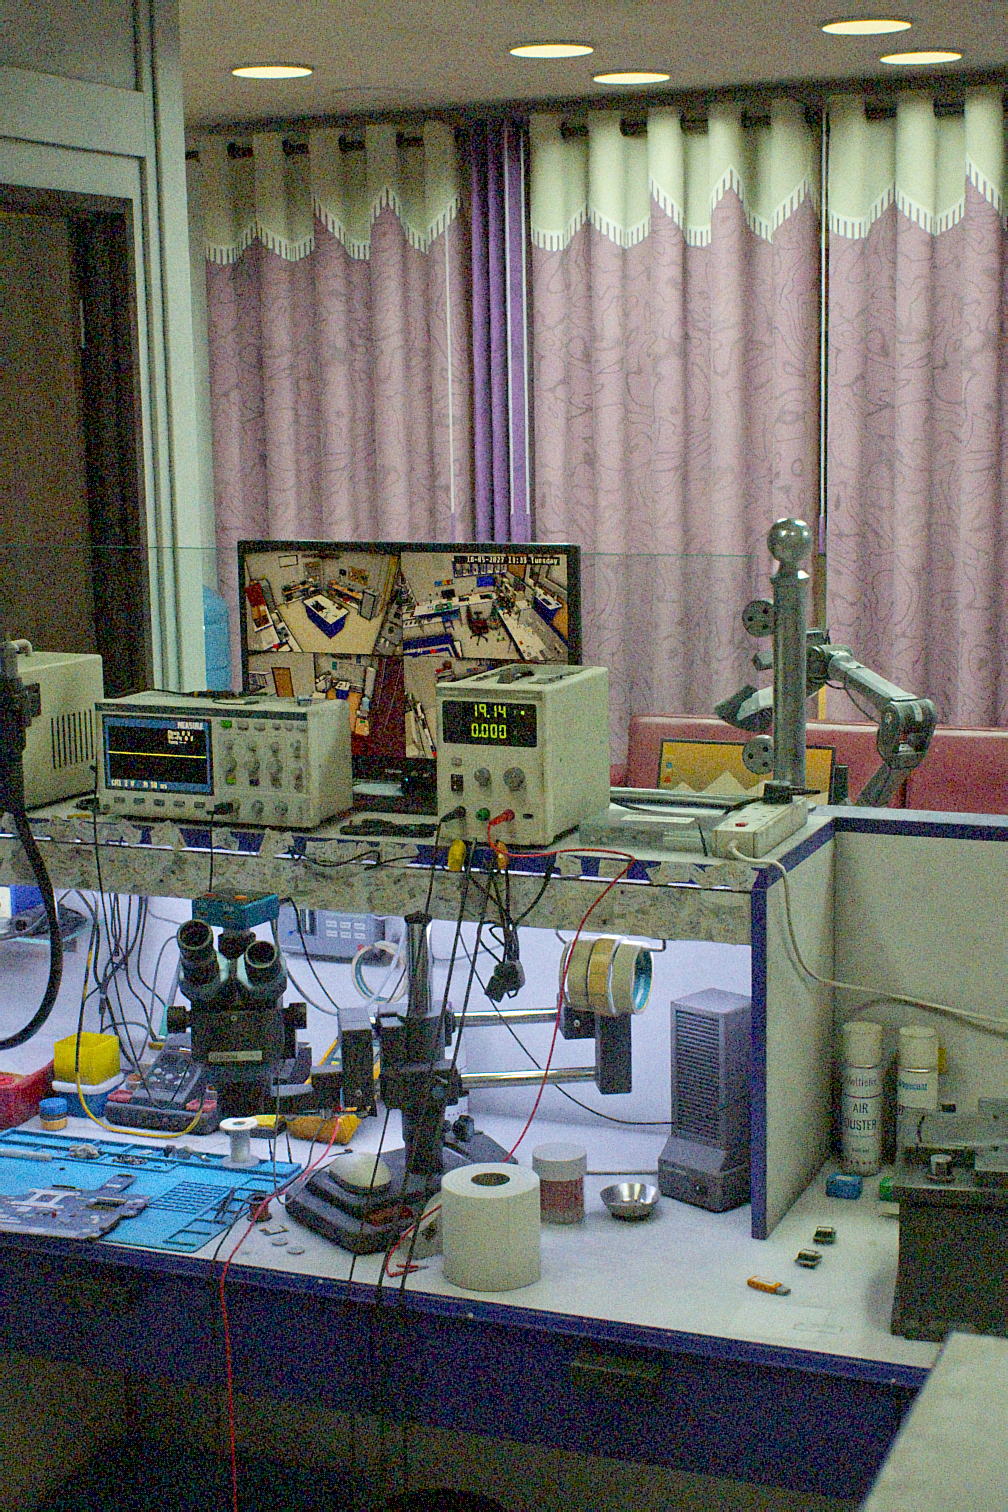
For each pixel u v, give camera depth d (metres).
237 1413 3.381
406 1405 2.564
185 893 2.893
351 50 5.755
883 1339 2.380
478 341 6.974
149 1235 2.697
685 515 6.889
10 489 4.374
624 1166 2.910
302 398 7.347
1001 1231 2.343
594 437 6.912
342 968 3.189
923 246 6.436
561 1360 2.477
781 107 6.511
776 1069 2.664
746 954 2.953
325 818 2.908
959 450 6.573
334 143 7.077
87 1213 2.755
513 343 6.935
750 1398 2.397
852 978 2.902
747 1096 2.765
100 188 4.202
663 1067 3.024
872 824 2.860
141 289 4.350
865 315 6.580
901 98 6.390
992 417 6.445
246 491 7.457
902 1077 2.824
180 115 4.425
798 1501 3.051
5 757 2.967
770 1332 2.401
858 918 2.886
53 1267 2.724
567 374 6.958
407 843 2.758
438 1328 2.531
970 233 6.379
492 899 2.710
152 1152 2.978
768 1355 2.375
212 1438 3.406
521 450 7.006
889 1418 2.340
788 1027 2.706
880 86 6.578
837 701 6.738
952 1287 2.364
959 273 6.495
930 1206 2.355
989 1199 2.333
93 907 3.334
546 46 5.663
